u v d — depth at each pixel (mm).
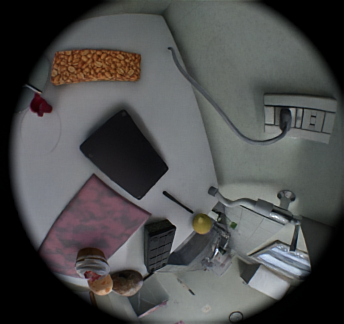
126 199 156
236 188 350
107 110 115
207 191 317
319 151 97
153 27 106
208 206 349
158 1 79
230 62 140
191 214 291
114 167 120
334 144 68
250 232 449
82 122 97
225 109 215
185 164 229
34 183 58
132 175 138
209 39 129
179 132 200
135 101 136
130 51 105
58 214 83
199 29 122
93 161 101
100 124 113
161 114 168
